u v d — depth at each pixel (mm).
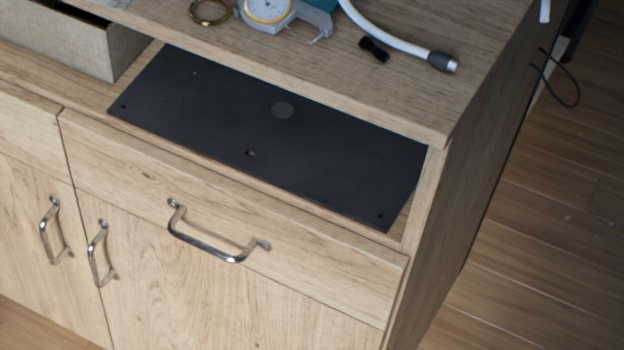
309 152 845
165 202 921
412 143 845
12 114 949
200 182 855
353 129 858
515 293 1444
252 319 1021
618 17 1761
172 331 1172
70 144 933
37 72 924
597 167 1570
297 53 686
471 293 1448
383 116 654
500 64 706
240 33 700
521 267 1469
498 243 1496
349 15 700
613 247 1481
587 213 1519
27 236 1185
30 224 1149
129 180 925
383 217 802
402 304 892
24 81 919
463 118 662
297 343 1007
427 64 674
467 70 669
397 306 871
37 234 1162
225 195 850
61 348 1429
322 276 869
